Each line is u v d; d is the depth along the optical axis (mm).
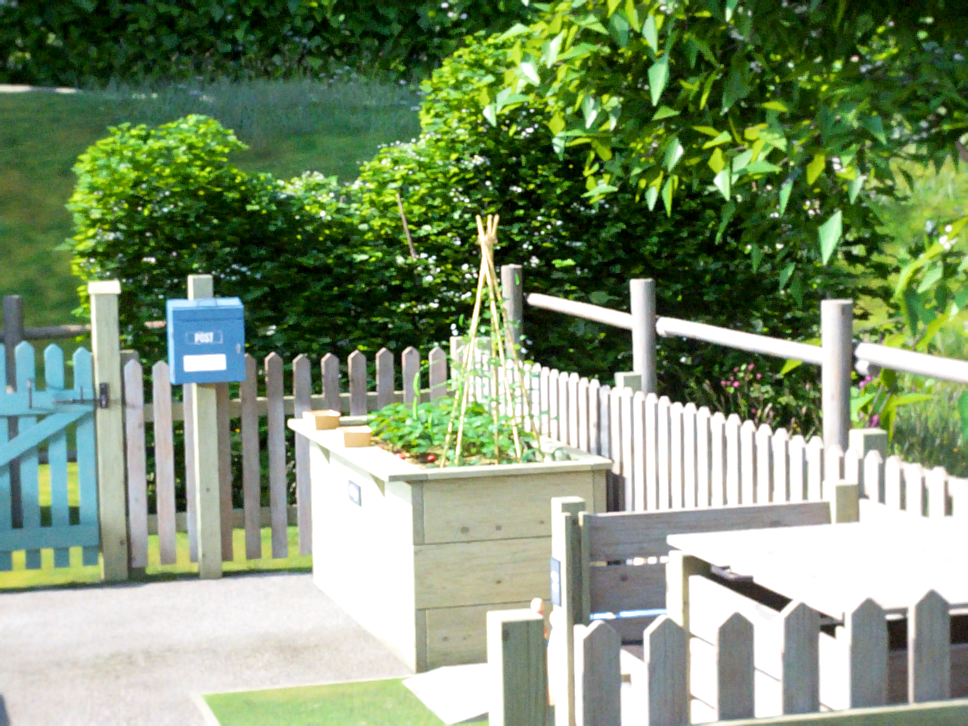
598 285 11751
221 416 9407
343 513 8514
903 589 4017
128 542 9397
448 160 11423
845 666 3870
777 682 4259
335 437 8448
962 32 8895
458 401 7816
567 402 8251
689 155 10459
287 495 11478
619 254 11534
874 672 3787
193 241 11025
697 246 11632
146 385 10939
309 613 8566
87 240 11126
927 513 9753
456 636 7479
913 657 3807
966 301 8026
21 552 10141
